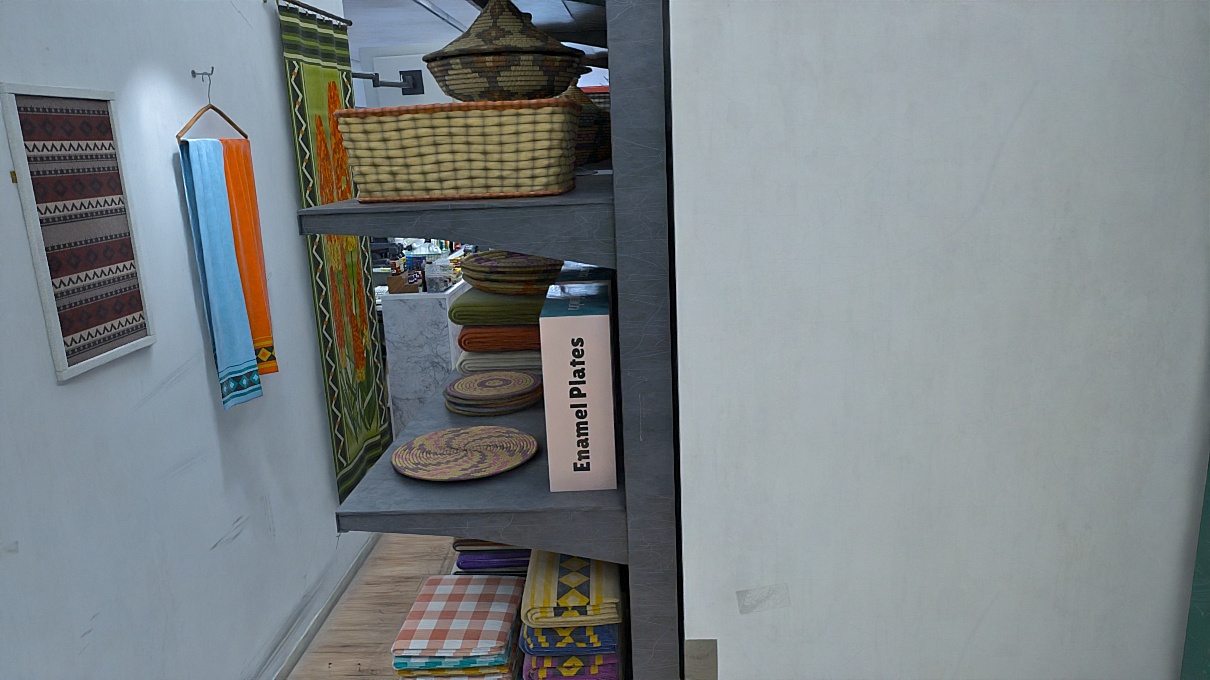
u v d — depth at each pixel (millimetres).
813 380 970
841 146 908
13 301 1722
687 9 882
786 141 909
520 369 1686
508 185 1048
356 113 1023
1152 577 1008
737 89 898
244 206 2580
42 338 1801
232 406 2601
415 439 1305
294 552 3010
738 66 893
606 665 1183
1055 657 1039
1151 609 1018
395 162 1047
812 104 899
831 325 954
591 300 1163
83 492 1915
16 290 1731
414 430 1390
